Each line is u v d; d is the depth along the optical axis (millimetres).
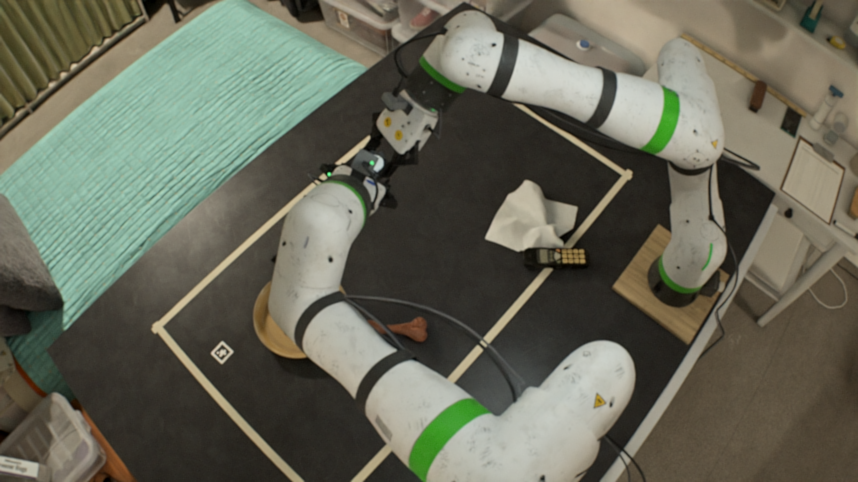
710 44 2063
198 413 1316
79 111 2135
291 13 3148
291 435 1298
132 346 1396
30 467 1342
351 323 828
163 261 1522
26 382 1573
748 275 2166
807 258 2384
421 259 1530
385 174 1172
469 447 660
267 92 2143
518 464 638
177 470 1242
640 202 1623
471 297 1477
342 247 850
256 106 2103
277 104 2108
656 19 2167
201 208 1608
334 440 1295
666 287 1414
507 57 899
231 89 2152
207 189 1930
